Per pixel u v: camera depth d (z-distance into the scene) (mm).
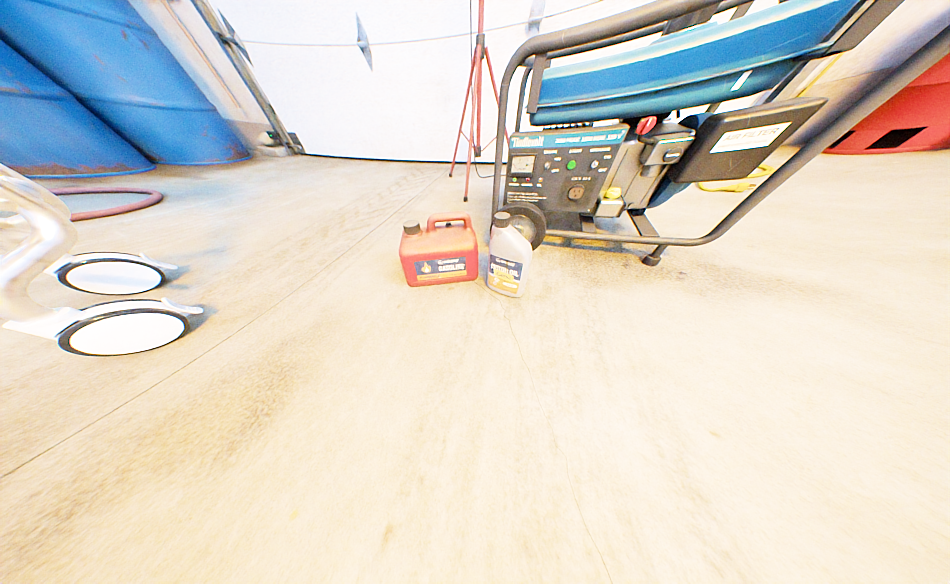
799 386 421
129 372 507
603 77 504
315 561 295
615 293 590
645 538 295
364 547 296
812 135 1261
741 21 451
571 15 1154
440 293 626
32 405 480
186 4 1771
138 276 672
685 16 522
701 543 296
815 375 435
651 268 658
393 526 304
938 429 391
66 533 352
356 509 317
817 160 1102
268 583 291
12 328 453
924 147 1031
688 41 466
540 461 339
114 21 1518
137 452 401
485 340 500
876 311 529
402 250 568
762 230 761
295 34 1567
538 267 692
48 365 538
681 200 970
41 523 364
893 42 1125
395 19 1348
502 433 366
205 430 409
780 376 431
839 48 417
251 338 545
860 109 442
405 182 1444
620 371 435
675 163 573
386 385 435
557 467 335
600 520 302
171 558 318
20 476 405
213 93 2115
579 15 1149
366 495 325
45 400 483
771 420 384
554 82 527
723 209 881
